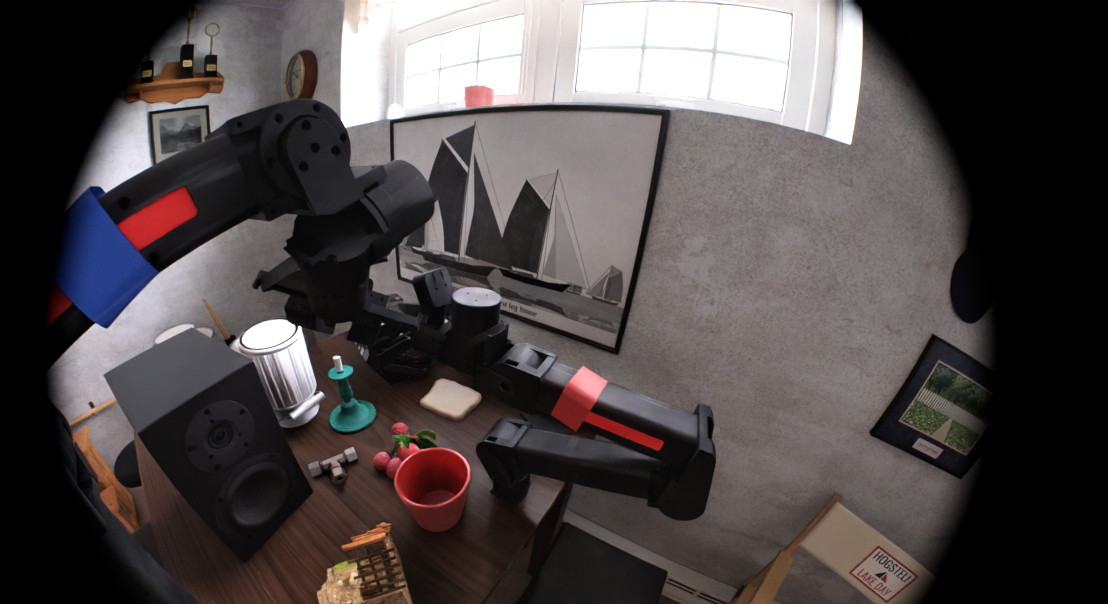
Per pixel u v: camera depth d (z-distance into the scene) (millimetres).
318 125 145
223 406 301
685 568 990
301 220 191
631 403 346
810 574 721
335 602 291
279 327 528
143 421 216
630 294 740
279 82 1210
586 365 911
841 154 404
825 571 687
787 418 645
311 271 190
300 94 1075
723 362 693
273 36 1048
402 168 231
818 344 556
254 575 325
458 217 937
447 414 663
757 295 599
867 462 550
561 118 661
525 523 470
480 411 694
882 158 358
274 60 1126
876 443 526
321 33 942
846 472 589
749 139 492
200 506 274
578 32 738
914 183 334
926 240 354
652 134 578
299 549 378
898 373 462
